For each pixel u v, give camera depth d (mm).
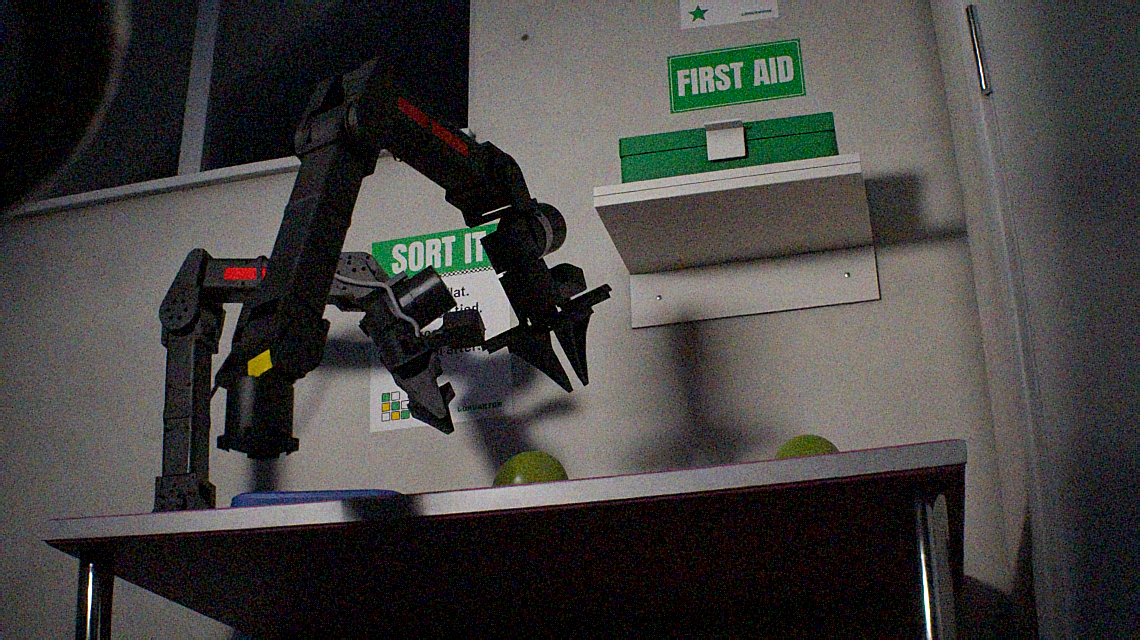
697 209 1884
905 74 2087
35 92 324
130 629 2038
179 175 2461
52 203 2353
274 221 2249
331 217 1399
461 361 2077
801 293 1990
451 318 1831
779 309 1988
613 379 2013
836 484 1307
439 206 2186
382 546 1470
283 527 1414
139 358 2213
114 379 2210
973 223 1785
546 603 1737
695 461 1940
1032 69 907
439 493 1387
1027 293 1160
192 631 2014
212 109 2526
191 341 1898
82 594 1473
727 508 1368
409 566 1551
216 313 1985
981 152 1271
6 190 362
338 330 2146
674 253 2003
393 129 1543
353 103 1457
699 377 1984
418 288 1849
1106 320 715
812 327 1973
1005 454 1645
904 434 1885
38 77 317
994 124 1251
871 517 1419
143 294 2258
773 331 1984
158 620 2034
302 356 1296
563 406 2015
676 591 1695
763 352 1976
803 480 1308
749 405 1952
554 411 2015
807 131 1865
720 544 1494
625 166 1904
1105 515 789
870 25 2132
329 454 2071
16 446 2209
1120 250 642
